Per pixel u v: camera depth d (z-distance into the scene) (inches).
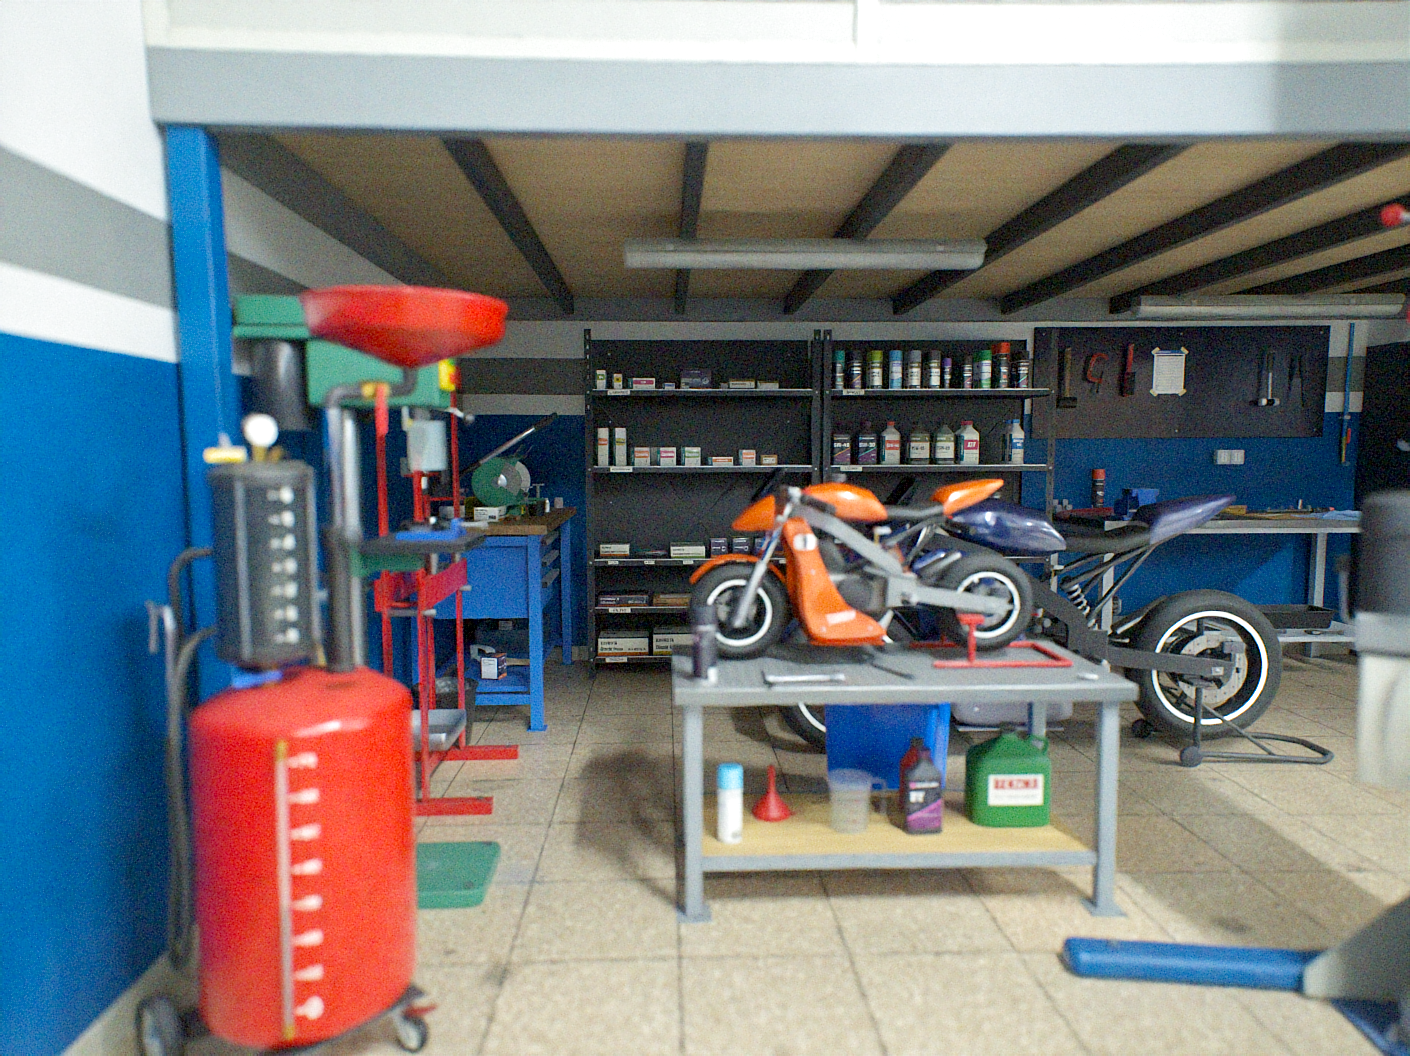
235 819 64.10
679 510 204.09
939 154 92.21
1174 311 177.93
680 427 202.43
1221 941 89.13
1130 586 210.48
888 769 116.09
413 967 73.16
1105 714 92.44
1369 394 205.87
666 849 108.57
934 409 204.29
